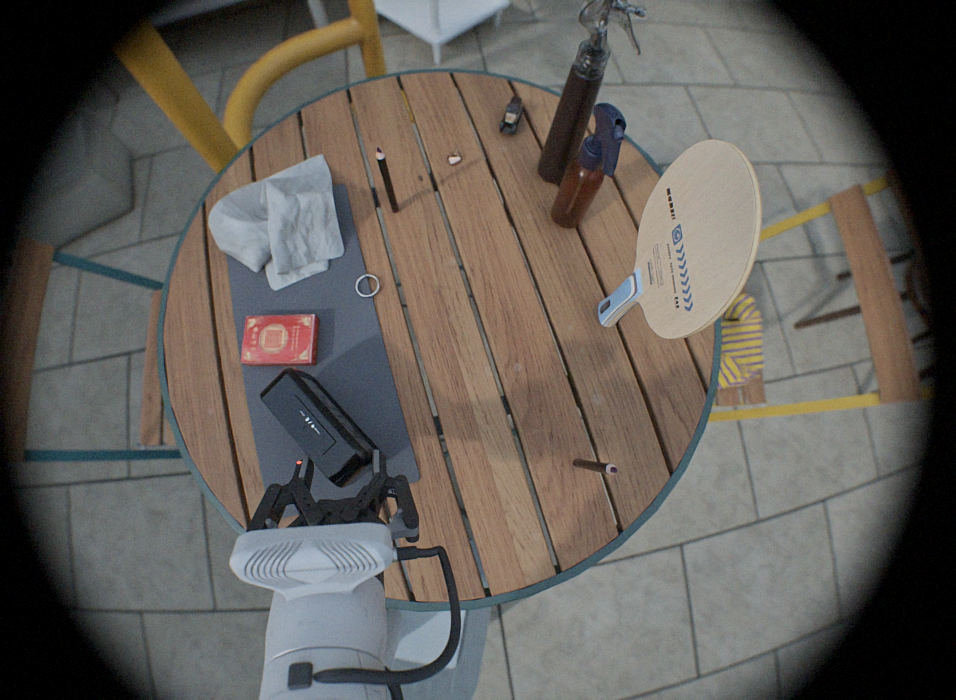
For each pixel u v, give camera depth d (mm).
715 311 242
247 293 457
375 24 1023
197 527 1074
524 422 428
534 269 468
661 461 419
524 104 525
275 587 189
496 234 477
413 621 754
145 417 693
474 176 495
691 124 1407
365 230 477
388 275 464
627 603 1037
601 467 329
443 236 476
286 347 423
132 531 1064
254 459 417
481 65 1457
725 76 1481
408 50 1477
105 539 1054
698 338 450
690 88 1453
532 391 435
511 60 1464
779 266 1273
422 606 387
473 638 756
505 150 505
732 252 223
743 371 693
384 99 525
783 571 1048
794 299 1245
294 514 402
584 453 421
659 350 446
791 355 1202
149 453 702
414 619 755
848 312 1014
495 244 474
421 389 435
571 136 409
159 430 689
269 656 173
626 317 455
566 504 409
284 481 410
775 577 1044
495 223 480
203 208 492
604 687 982
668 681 982
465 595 388
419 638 746
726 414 791
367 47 1083
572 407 432
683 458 421
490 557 397
